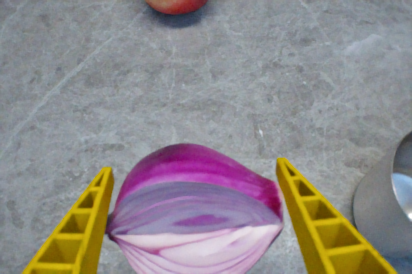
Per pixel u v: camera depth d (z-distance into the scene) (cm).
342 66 35.5
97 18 38.9
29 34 38.1
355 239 11.6
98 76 34.8
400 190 28.0
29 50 36.9
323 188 29.3
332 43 37.0
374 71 35.3
